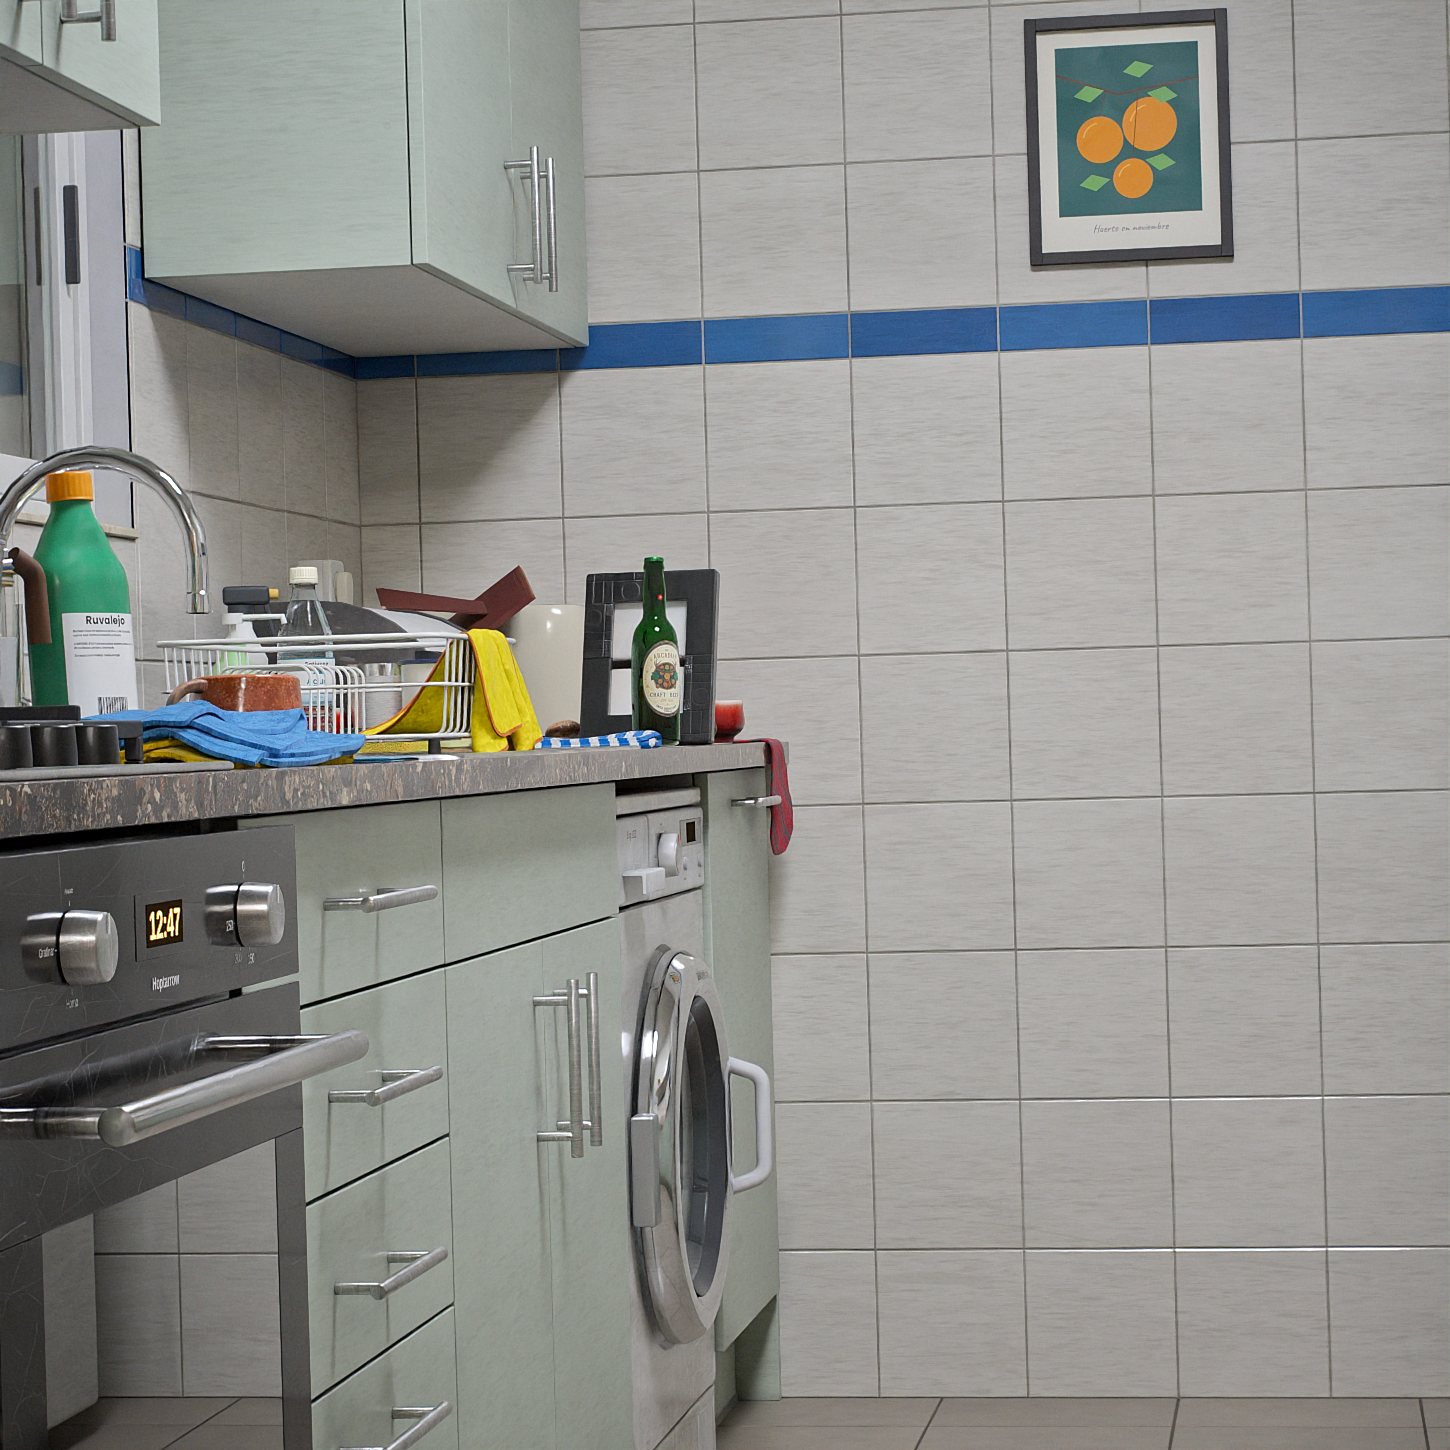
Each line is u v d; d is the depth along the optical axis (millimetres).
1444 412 4860
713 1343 4482
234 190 4130
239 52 4128
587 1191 3682
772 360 5000
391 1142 2906
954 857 4966
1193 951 4917
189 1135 2247
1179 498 4915
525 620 4816
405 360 5080
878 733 4981
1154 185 4916
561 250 4850
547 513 5050
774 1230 4944
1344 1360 4889
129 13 3062
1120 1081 4933
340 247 4111
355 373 5088
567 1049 3603
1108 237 4926
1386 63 4869
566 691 4811
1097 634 4934
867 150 4978
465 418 5067
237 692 3014
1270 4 4892
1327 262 4883
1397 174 4868
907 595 4973
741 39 5004
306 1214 2656
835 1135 4994
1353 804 4882
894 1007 4980
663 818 4212
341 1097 2722
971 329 4957
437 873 3084
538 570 5053
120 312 4105
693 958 4182
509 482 5058
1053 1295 4949
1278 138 4892
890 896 4980
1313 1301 4895
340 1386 2736
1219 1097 4914
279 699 3026
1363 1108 4883
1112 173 4925
